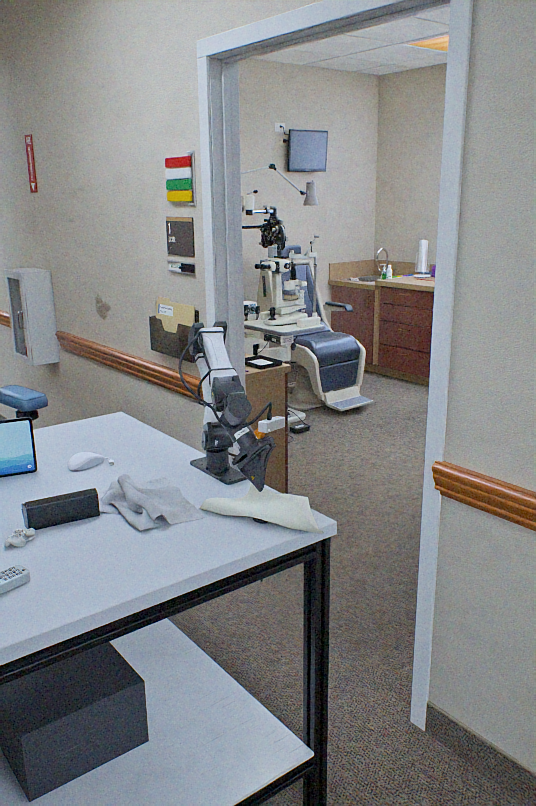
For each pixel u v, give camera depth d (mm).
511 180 1644
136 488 1803
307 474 4259
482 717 2028
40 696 1766
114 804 1681
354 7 1895
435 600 2087
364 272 7031
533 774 1908
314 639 1734
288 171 6096
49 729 1677
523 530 1799
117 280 3313
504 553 1859
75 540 1595
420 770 2065
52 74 3447
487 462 1847
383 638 2680
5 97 3974
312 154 6169
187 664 2179
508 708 1946
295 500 1750
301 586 3044
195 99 2560
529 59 1556
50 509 1653
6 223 4341
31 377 4509
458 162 1732
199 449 3008
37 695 1769
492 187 1686
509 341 1728
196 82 2536
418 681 2191
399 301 6150
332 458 4511
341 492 3996
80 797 1702
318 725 1814
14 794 1713
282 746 1850
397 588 3018
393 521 3634
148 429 2349
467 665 2036
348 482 4133
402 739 2184
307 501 1760
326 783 1891
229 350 2775
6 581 1386
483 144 1684
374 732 2213
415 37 5011
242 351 2819
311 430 5051
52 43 3384
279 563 1608
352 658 2567
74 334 3834
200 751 1837
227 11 2328
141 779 1752
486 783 2017
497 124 1646
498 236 1698
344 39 5042
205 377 1803
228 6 2320
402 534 3494
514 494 1763
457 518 1963
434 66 6128
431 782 2023
